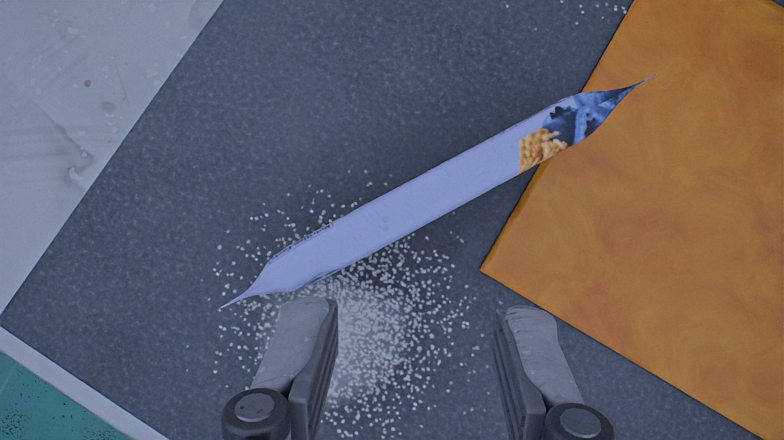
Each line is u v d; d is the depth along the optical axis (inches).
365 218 7.61
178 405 9.45
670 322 9.84
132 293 9.51
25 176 10.46
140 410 9.42
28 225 10.41
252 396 4.14
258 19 9.86
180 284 9.56
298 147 9.77
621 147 9.97
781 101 10.15
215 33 9.81
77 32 10.65
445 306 9.74
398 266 9.74
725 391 9.82
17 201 10.43
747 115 10.11
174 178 9.65
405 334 9.68
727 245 9.96
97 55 10.64
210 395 9.48
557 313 9.76
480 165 7.71
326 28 9.91
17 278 10.35
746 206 10.01
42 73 10.58
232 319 9.57
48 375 10.29
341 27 9.92
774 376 9.87
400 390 9.63
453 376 9.68
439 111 9.92
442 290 9.75
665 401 9.83
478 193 7.76
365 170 9.80
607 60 10.04
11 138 10.49
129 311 9.50
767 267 9.97
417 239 9.78
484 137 9.93
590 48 10.10
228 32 9.83
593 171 9.92
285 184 9.73
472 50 10.00
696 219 9.96
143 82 10.65
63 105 10.56
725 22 10.18
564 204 9.87
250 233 9.66
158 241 9.58
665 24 10.13
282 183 9.73
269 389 4.25
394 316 9.69
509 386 4.78
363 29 9.94
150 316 9.51
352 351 9.60
